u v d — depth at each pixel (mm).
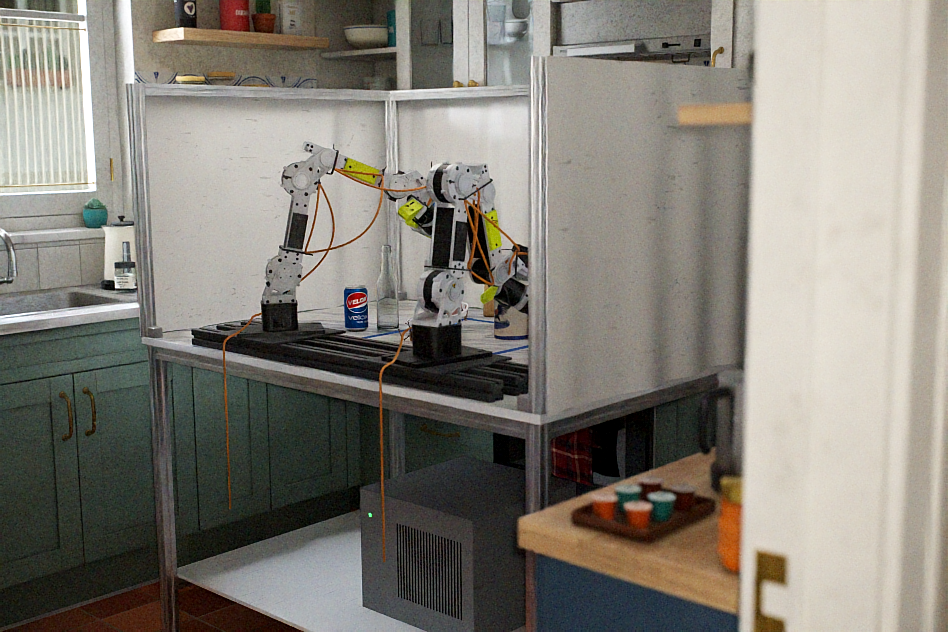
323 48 4453
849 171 975
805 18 986
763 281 1043
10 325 3202
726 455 1634
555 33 3807
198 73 4264
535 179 2133
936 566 1031
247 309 3355
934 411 1014
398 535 2830
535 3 3817
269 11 4310
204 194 3213
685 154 2432
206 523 3784
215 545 3897
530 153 2125
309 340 2771
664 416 3348
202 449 3745
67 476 3412
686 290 2481
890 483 987
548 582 1538
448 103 3531
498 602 2751
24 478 3325
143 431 3591
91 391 3442
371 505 2885
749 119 1279
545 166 2129
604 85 2214
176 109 3119
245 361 2790
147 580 3719
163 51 4161
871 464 992
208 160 3214
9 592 3386
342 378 2556
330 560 3280
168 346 3008
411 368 2397
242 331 2811
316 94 3422
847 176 977
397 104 3669
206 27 4279
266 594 3040
